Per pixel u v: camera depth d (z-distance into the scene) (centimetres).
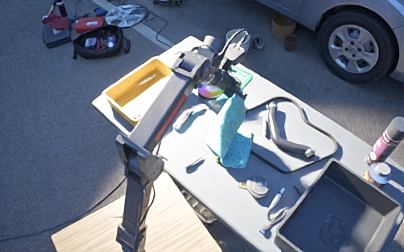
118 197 183.6
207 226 172.8
